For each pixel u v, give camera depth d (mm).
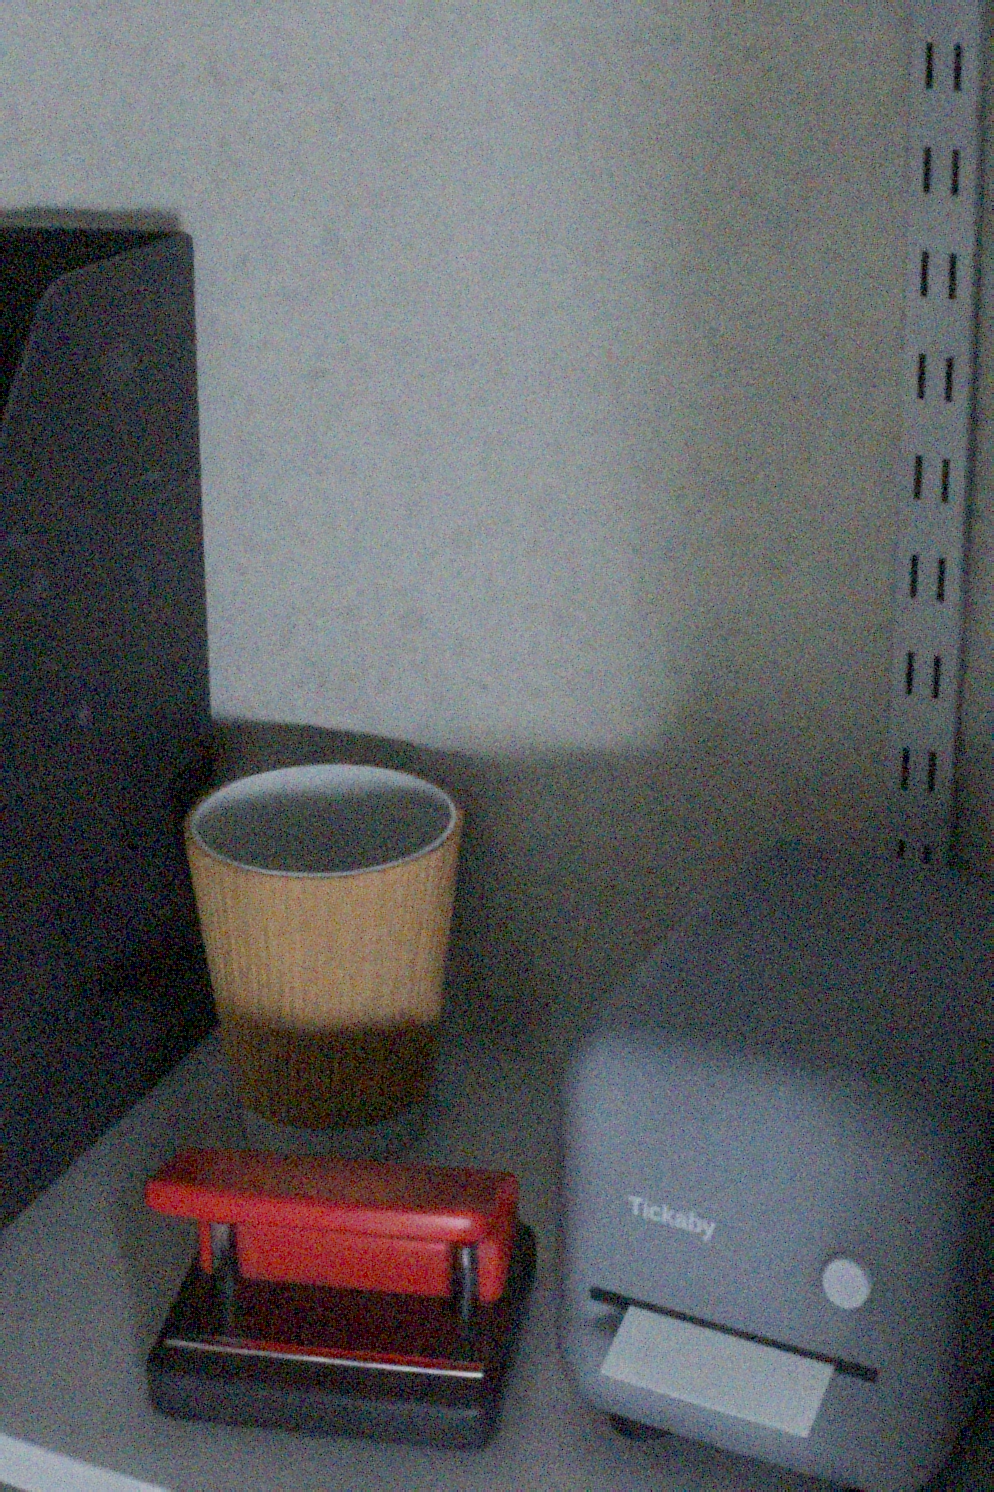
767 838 868
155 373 839
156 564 856
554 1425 703
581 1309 671
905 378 782
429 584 895
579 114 816
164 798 881
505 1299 737
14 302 890
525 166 830
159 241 834
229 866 801
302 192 869
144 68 880
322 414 893
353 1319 727
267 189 874
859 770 845
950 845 828
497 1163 846
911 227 766
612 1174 650
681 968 681
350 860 890
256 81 863
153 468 846
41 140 908
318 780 884
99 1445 692
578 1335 674
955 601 798
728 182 802
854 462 813
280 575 921
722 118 796
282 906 796
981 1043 640
